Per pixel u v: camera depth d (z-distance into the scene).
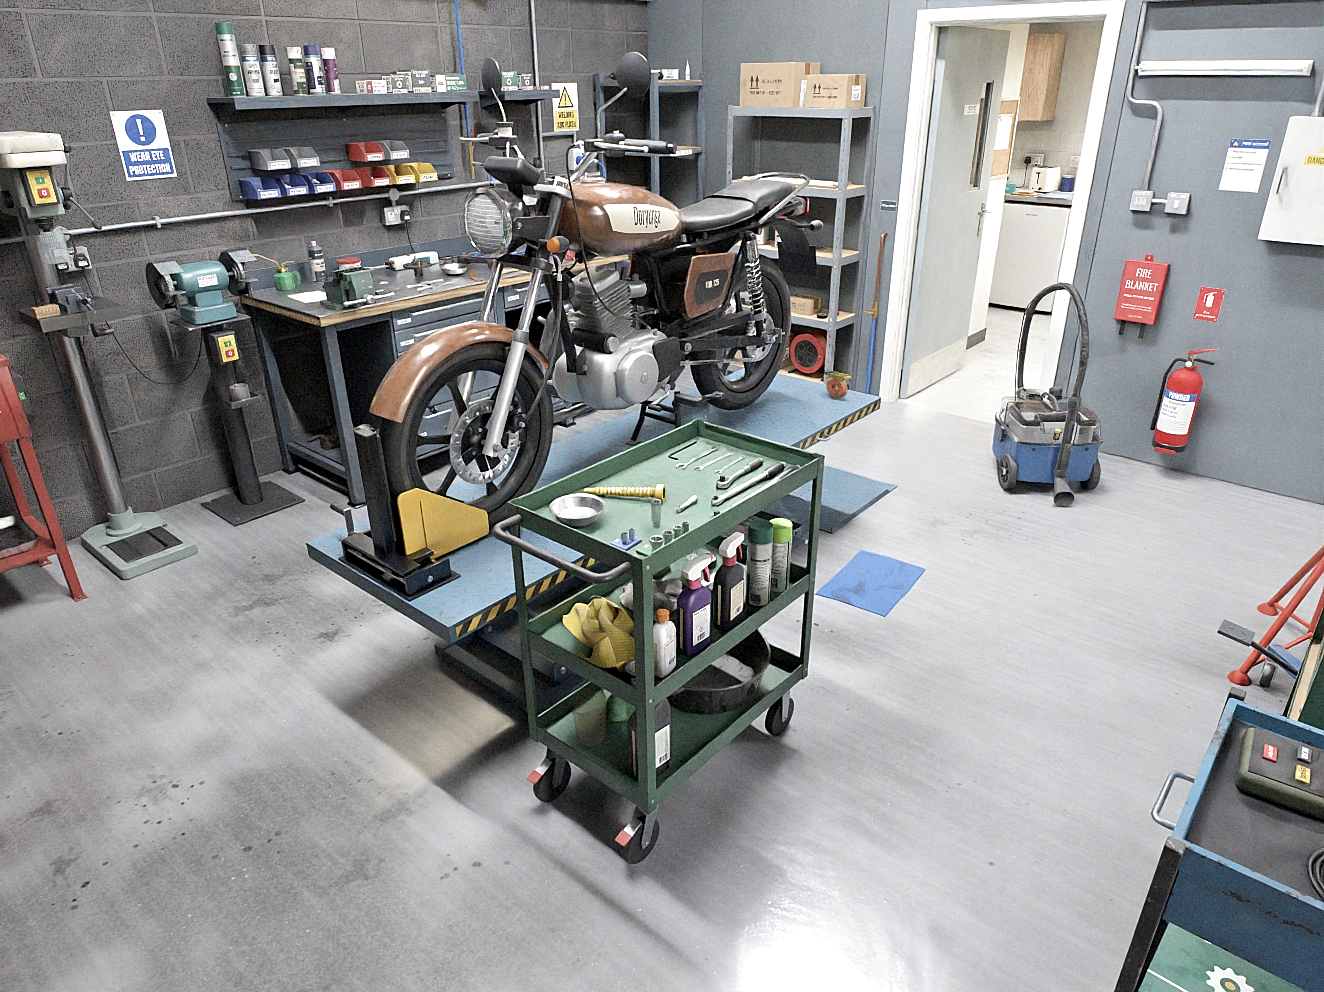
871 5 4.504
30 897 2.089
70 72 3.285
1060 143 7.094
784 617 3.162
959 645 2.996
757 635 2.544
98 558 3.586
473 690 2.800
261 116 3.857
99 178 3.457
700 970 1.911
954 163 4.877
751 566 2.251
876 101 4.659
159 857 2.199
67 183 3.110
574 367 2.675
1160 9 3.714
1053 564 3.485
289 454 4.330
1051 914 2.028
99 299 3.299
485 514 2.513
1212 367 4.048
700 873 2.146
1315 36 3.415
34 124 3.247
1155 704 2.702
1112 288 4.215
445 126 4.554
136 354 3.743
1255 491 4.076
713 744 2.218
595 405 2.764
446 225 4.742
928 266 4.989
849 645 3.003
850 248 5.051
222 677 2.869
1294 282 3.733
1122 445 4.432
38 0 3.151
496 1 4.588
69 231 3.402
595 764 2.145
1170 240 3.986
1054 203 6.734
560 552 2.465
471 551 2.475
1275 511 3.888
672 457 2.349
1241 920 1.068
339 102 3.846
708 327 2.992
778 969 1.911
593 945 1.969
